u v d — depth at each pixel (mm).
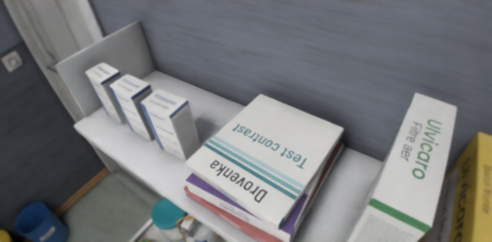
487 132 292
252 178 329
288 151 356
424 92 312
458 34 252
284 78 430
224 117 512
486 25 231
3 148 1338
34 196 1589
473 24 238
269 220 293
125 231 1700
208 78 549
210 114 520
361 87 360
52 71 1278
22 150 1440
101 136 492
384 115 366
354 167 412
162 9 496
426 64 291
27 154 1474
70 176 1784
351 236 240
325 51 358
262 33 399
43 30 1208
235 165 344
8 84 1265
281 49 398
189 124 413
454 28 251
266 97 442
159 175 422
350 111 396
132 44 567
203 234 713
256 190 316
